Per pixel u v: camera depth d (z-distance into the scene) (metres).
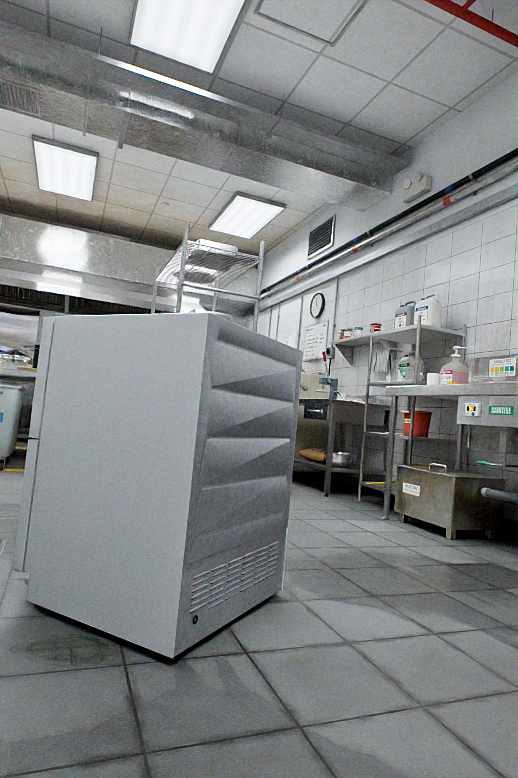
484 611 1.677
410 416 3.582
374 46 3.332
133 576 1.202
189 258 2.773
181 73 3.778
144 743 0.862
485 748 0.937
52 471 1.375
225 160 4.360
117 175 5.565
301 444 5.012
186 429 1.174
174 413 1.196
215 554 1.270
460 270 3.732
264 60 3.558
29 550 1.385
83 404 1.345
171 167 5.265
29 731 0.866
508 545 2.765
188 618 1.177
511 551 2.622
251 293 7.715
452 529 2.741
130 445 1.251
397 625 1.487
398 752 0.902
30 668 1.066
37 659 1.105
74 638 1.215
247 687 1.071
